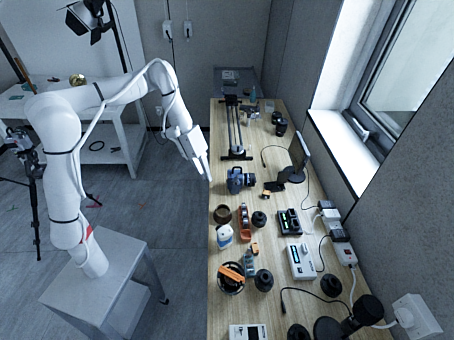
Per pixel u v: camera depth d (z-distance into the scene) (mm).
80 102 581
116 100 607
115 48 2290
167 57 2436
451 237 546
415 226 635
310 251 888
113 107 1926
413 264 643
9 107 1866
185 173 2477
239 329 671
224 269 759
